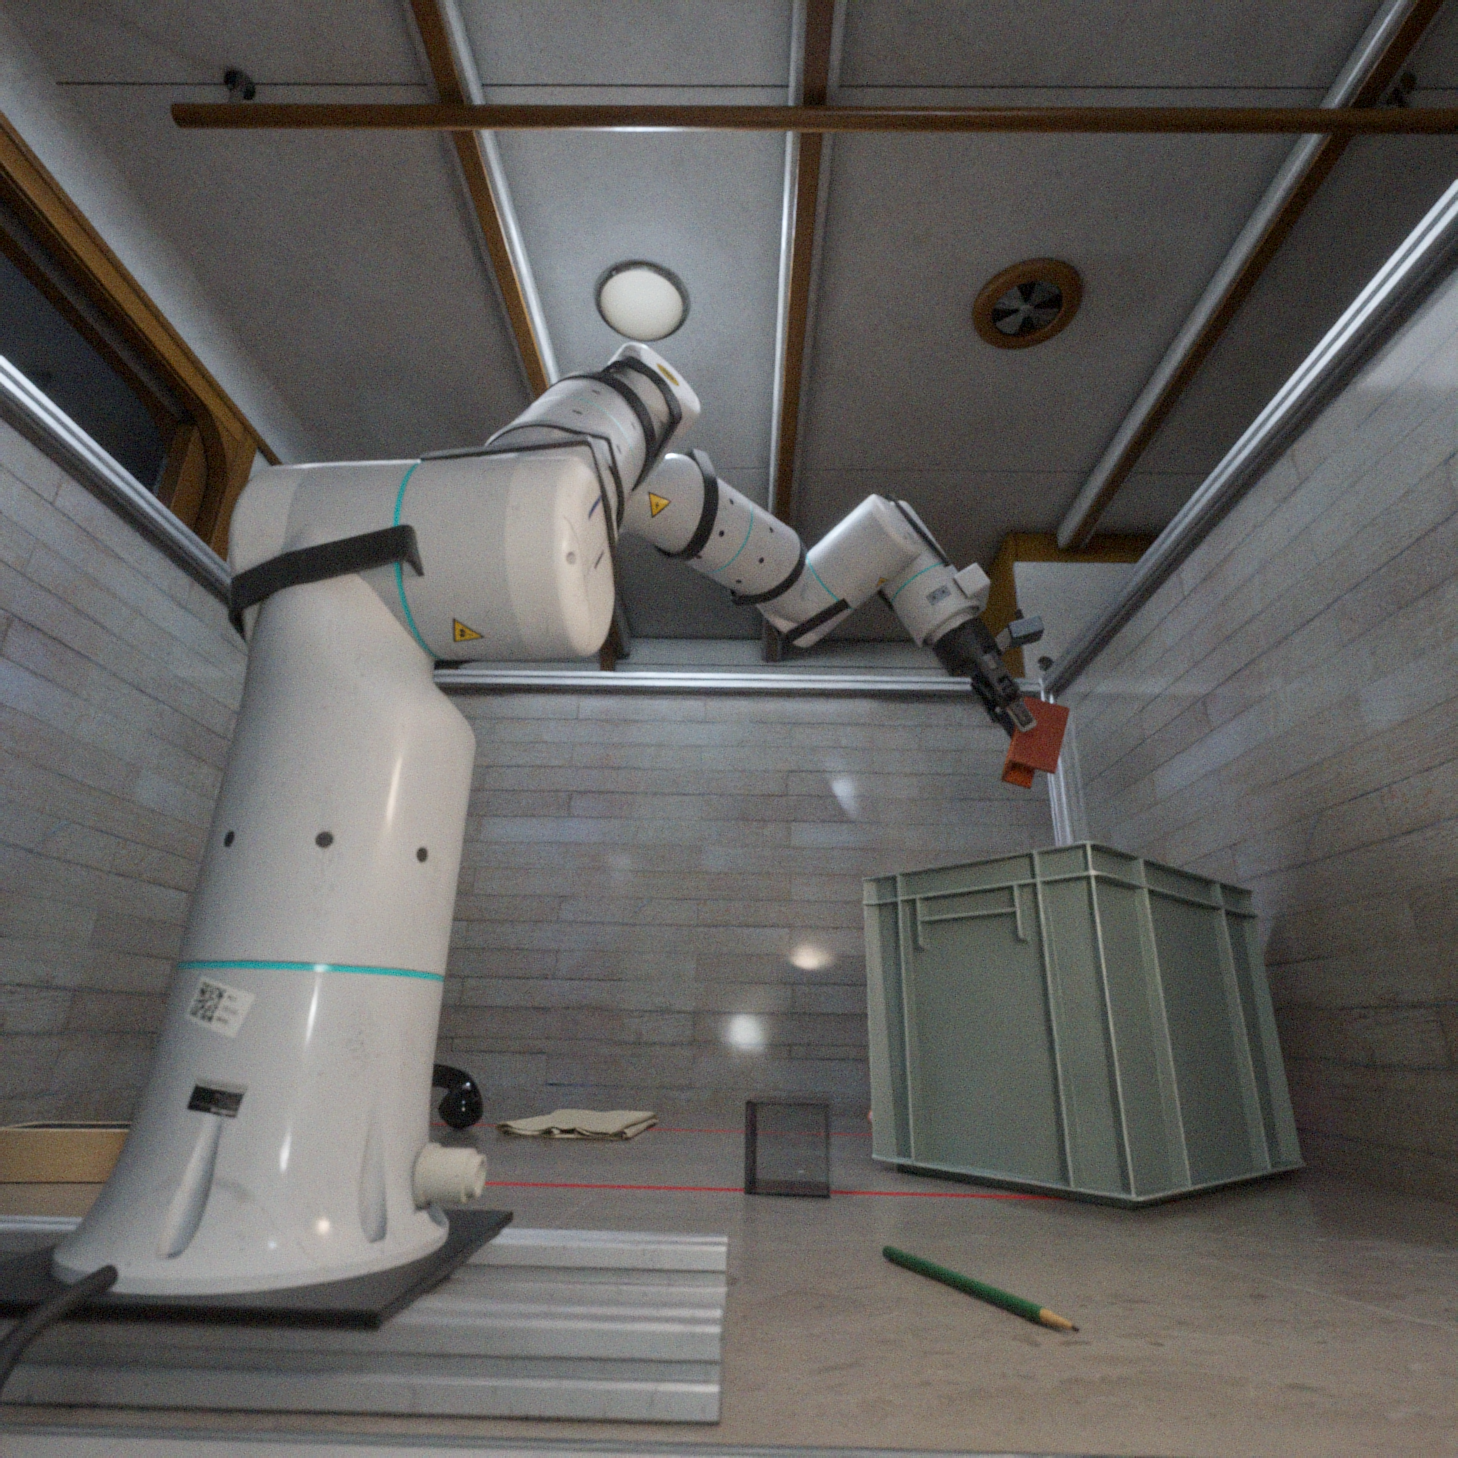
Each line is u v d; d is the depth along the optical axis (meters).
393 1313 0.306
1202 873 1.182
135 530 1.225
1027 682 1.762
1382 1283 0.496
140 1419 0.291
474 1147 0.994
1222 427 1.709
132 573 1.220
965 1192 0.767
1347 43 1.053
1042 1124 0.779
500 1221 0.442
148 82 1.126
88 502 1.137
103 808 1.173
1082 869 0.801
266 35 1.070
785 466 1.768
